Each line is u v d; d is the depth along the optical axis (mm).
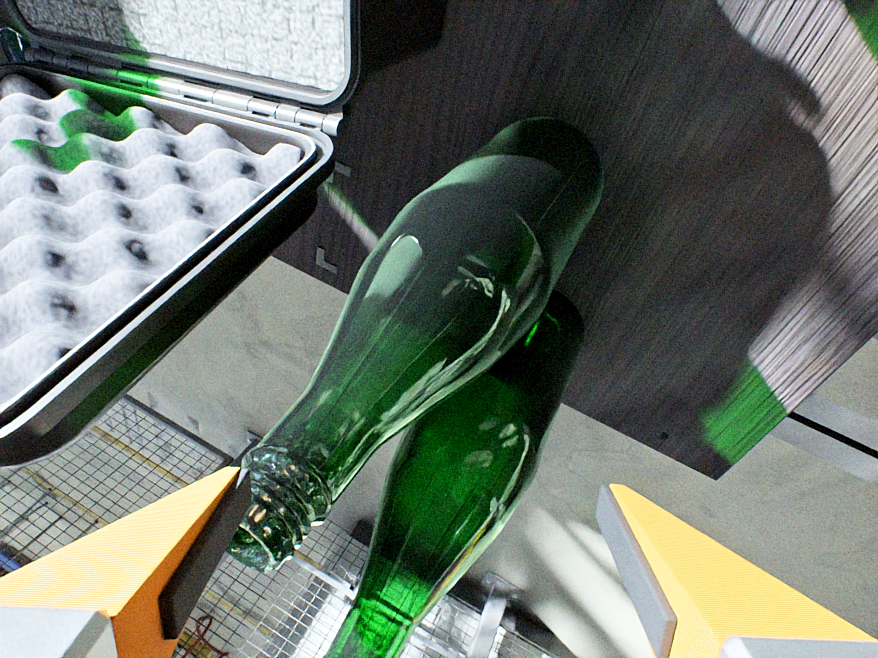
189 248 217
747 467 1195
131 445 2661
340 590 1751
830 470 1113
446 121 382
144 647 71
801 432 1095
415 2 300
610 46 315
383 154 418
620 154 344
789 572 1306
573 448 1390
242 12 262
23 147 264
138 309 185
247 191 238
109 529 81
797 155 304
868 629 1297
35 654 55
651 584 80
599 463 1380
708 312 376
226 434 2168
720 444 430
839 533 1186
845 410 1032
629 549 89
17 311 194
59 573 70
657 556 82
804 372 370
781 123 300
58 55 327
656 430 449
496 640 1837
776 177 315
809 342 357
